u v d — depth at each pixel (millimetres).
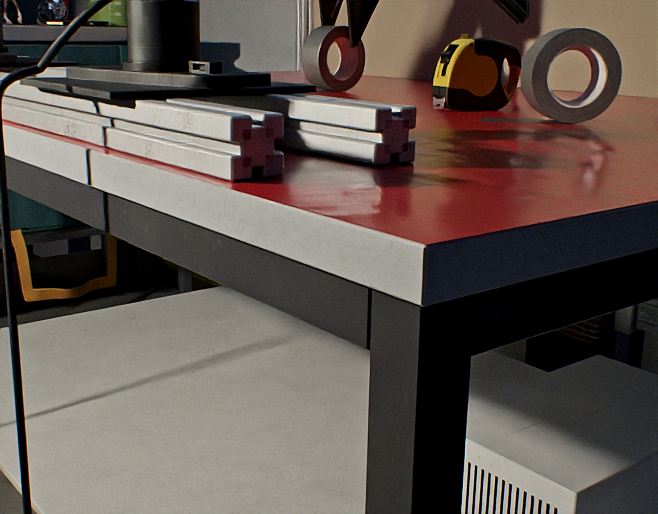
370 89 1406
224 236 541
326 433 1266
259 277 515
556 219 442
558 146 731
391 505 446
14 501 1503
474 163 627
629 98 1314
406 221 430
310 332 1688
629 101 1253
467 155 667
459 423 442
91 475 1135
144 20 700
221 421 1298
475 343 437
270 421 1301
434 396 425
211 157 544
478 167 608
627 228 485
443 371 425
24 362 1511
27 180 812
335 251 437
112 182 638
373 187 522
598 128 880
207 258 562
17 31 1967
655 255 529
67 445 1215
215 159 540
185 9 706
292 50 2299
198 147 560
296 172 572
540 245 437
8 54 1053
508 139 773
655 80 1329
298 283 484
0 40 1115
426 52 1703
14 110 819
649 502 965
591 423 1020
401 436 432
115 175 632
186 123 563
